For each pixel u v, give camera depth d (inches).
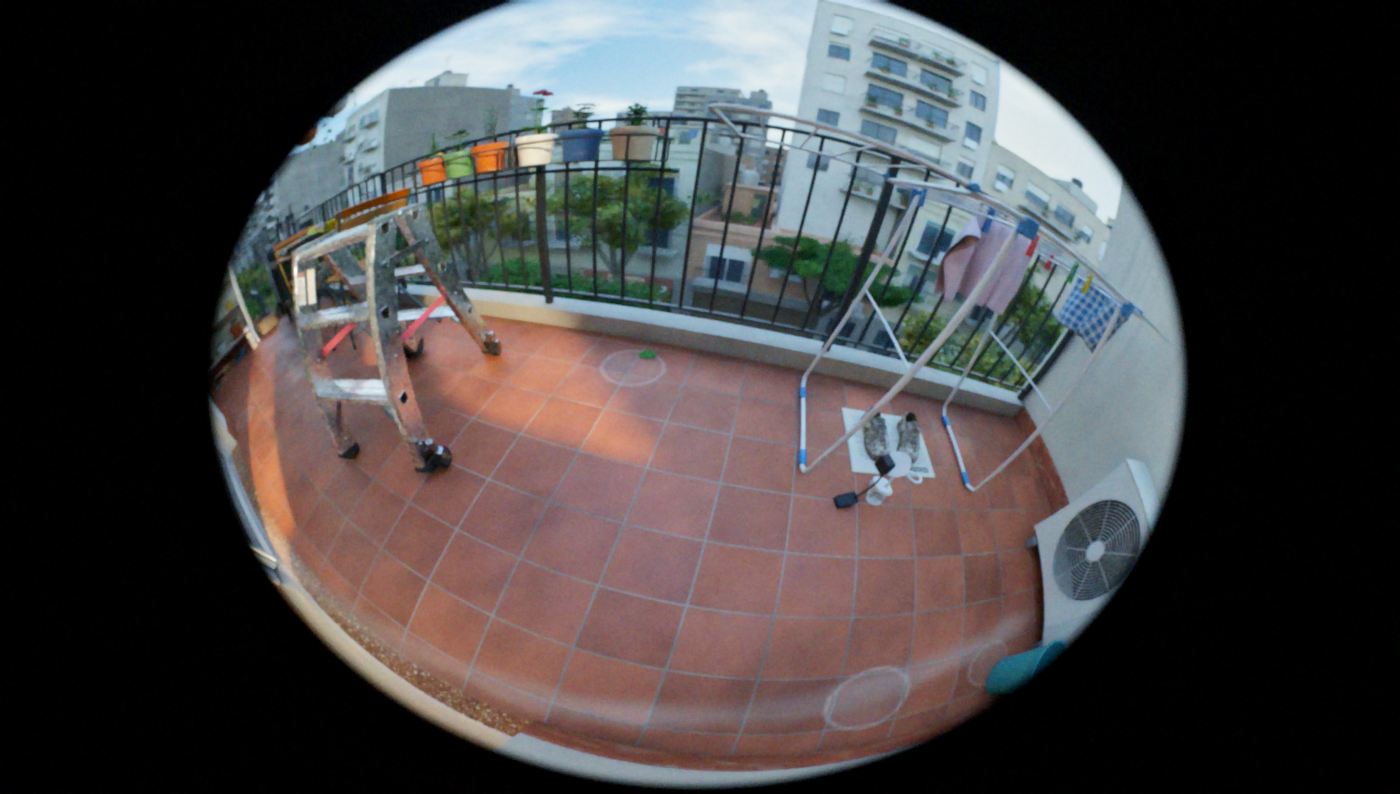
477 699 9.75
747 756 8.13
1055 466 33.05
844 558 27.58
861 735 8.63
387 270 20.18
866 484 35.50
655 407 42.79
